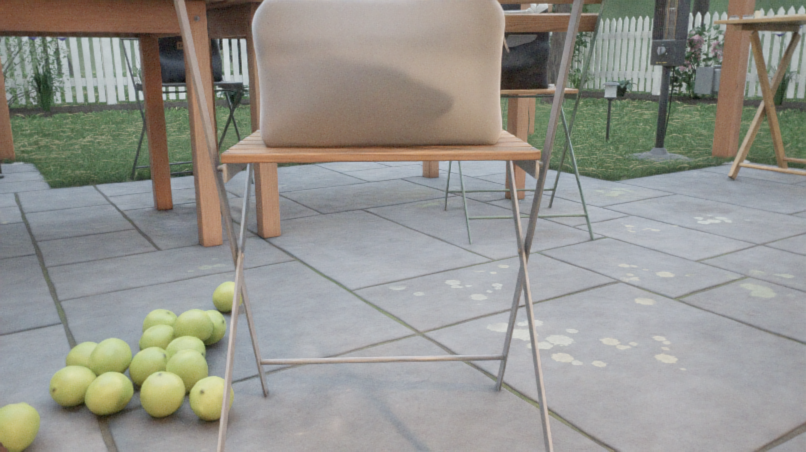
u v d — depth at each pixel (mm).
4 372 1236
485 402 1120
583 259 1896
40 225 2310
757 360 1272
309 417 1076
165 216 2432
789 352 1304
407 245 2044
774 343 1345
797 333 1390
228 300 1487
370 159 793
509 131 2632
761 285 1678
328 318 1482
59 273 1799
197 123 1944
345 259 1907
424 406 1108
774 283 1704
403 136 827
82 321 1473
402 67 786
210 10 2298
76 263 1899
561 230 2210
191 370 1130
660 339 1364
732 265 1839
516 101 2576
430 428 1043
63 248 2033
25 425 967
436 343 1360
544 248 2010
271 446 997
